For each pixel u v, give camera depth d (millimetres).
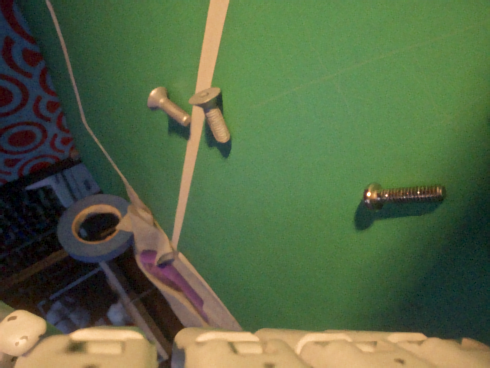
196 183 282
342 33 109
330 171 146
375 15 97
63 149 753
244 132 184
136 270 3282
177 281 539
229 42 155
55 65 491
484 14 79
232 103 179
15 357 140
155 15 195
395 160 117
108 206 571
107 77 324
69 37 358
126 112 333
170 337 3092
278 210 198
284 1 120
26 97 579
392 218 132
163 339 1994
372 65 106
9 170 693
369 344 55
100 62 318
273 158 175
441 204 112
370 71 108
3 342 102
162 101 224
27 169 726
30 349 105
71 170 1668
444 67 90
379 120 114
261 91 155
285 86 141
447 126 97
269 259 244
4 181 709
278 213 200
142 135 330
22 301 3458
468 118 92
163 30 196
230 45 156
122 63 274
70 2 298
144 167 386
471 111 90
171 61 208
